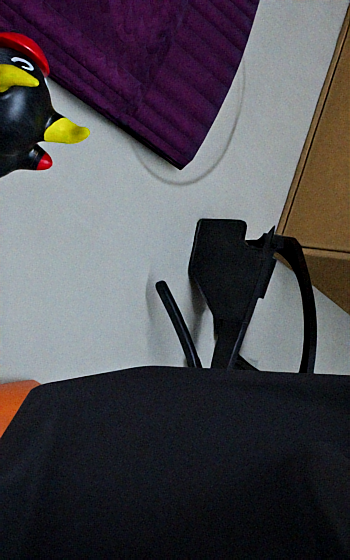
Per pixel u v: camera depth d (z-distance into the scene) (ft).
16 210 1.378
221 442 0.269
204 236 1.634
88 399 0.315
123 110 1.456
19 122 1.014
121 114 1.459
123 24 1.417
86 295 1.489
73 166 1.444
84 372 1.502
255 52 1.710
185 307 1.649
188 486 0.248
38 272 1.418
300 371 1.602
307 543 0.212
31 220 1.399
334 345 1.977
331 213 1.752
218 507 0.235
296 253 1.575
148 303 1.586
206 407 0.293
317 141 1.821
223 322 1.593
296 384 0.288
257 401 0.290
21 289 1.399
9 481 0.242
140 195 1.548
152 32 1.457
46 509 0.250
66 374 1.476
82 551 0.227
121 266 1.534
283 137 1.790
